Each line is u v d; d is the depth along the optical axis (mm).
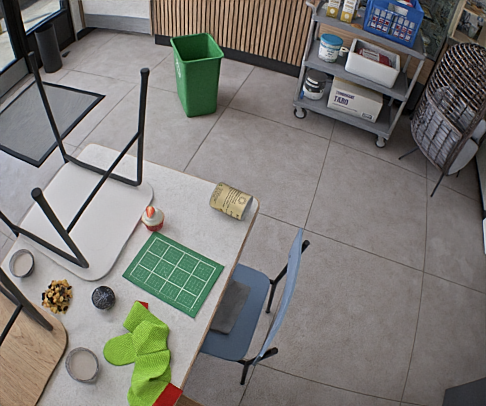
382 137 2312
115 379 740
